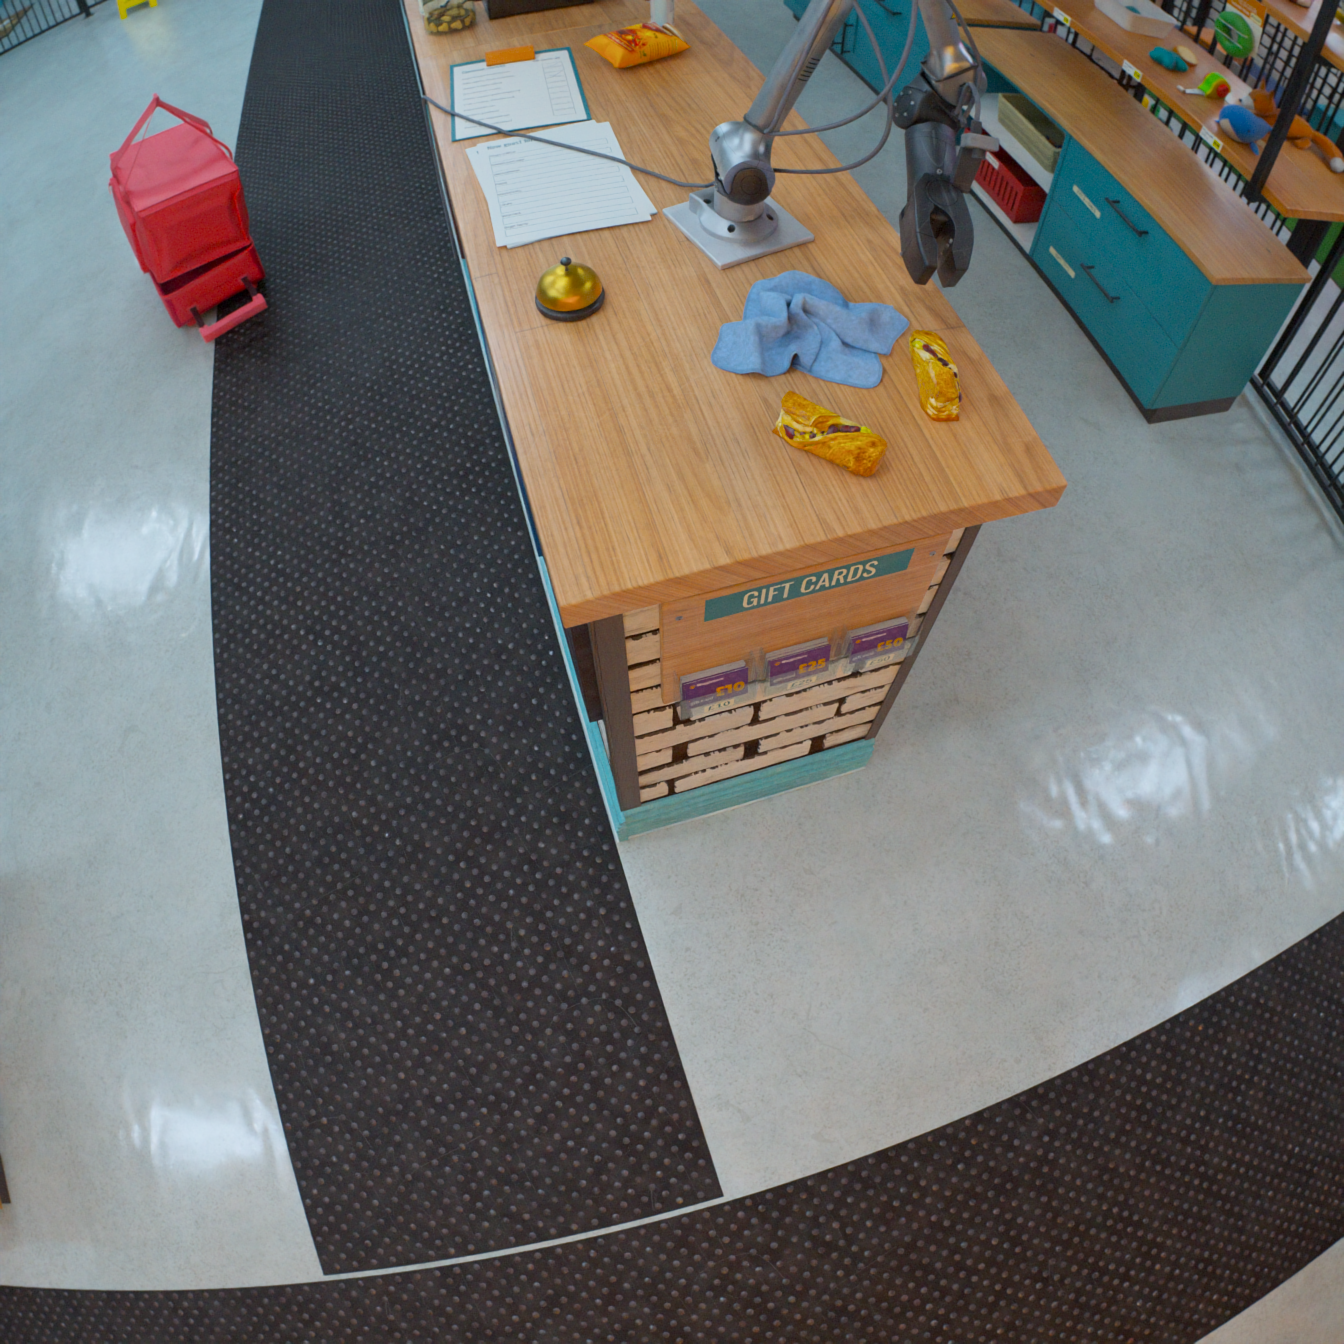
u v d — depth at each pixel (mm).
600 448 964
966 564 1997
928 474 945
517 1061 1564
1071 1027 1556
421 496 2097
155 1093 1513
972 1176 1442
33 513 2144
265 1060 1555
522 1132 1505
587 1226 1429
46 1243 1339
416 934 1666
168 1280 1337
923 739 1820
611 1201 1449
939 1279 1357
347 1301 1348
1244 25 1127
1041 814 1744
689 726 1386
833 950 1645
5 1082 1493
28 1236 1340
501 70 1362
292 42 3382
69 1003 1583
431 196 2639
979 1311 1320
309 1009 1600
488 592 1980
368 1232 1413
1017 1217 1399
